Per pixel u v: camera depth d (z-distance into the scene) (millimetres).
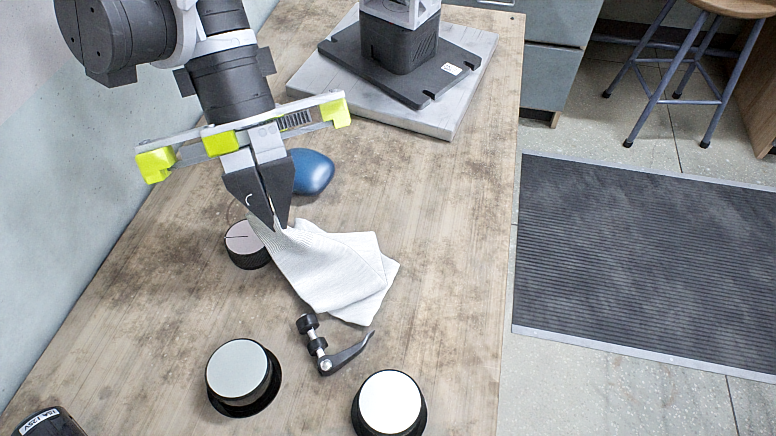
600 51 1997
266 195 400
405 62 591
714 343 1225
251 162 375
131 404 384
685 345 1221
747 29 1820
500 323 431
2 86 339
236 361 377
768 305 1293
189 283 451
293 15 733
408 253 475
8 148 351
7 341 379
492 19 734
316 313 434
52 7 367
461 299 445
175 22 311
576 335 1234
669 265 1365
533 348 1212
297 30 709
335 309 432
